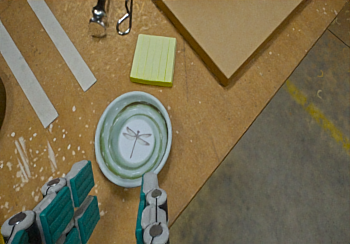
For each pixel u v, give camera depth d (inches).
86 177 6.08
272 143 44.93
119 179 8.85
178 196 9.37
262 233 39.65
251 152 44.46
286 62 11.34
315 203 41.01
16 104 11.00
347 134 45.07
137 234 4.51
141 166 9.45
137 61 11.14
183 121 10.46
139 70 10.96
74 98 11.02
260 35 11.06
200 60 11.53
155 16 12.56
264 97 10.74
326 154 43.88
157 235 4.22
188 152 9.97
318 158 43.68
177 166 9.78
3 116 10.70
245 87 10.94
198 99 10.81
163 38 11.56
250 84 10.99
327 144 44.53
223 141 10.09
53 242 4.50
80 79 11.27
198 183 9.52
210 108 10.63
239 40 11.00
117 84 11.21
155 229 4.38
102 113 10.71
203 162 9.80
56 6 13.02
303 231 39.56
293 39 11.78
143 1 12.95
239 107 10.61
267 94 10.79
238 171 43.32
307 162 43.49
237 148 44.81
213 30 11.24
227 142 10.07
